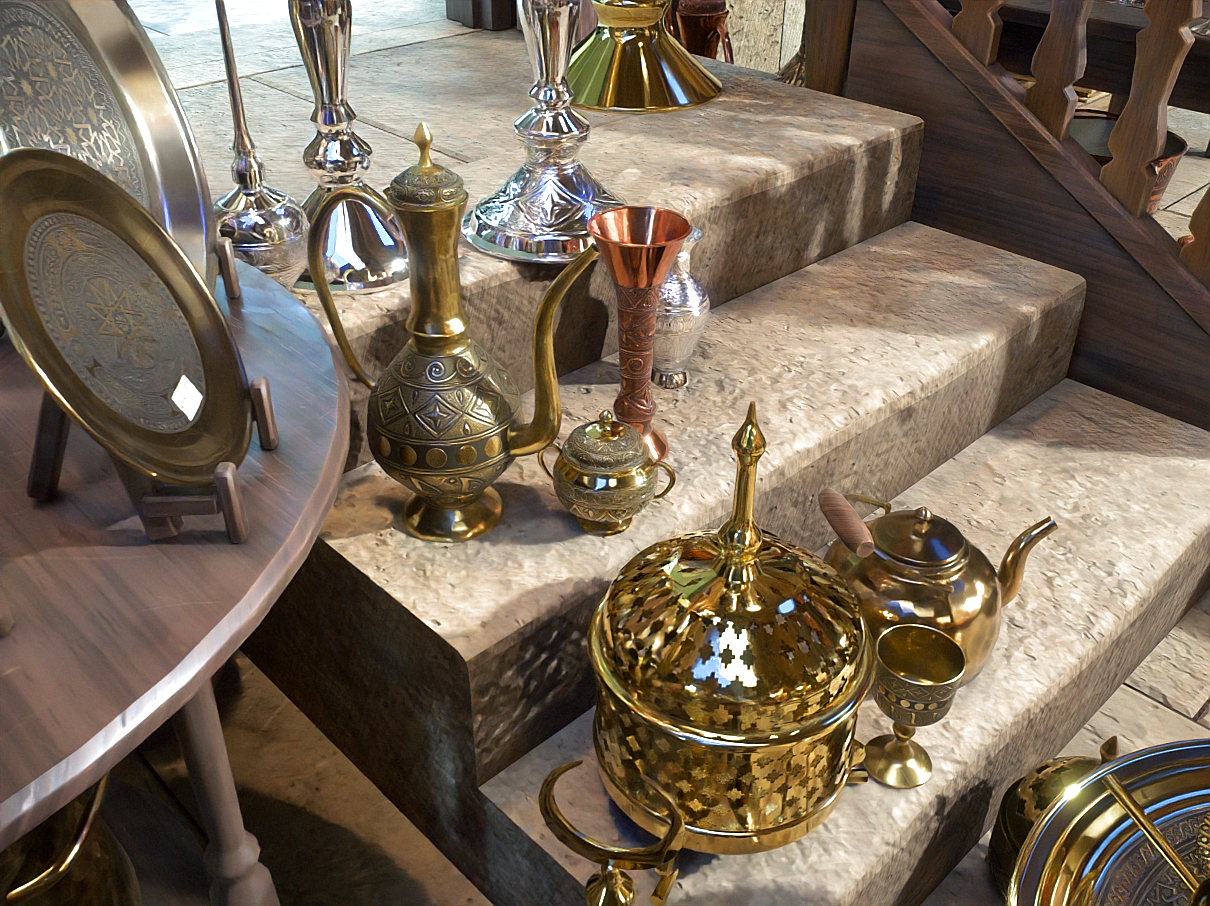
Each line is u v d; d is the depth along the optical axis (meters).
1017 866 0.718
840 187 1.584
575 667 1.044
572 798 1.002
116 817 1.029
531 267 1.225
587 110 1.686
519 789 1.010
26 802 0.429
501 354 1.241
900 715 0.965
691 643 1.060
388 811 1.185
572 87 1.709
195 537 0.564
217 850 0.769
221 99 1.724
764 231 1.496
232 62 0.951
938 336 1.422
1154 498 1.402
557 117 1.201
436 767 1.064
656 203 1.363
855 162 1.589
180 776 1.223
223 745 0.730
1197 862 0.734
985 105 1.633
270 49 1.990
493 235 1.229
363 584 1.025
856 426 1.263
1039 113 1.592
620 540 1.060
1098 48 1.640
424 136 0.887
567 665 1.033
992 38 1.603
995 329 1.447
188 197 0.782
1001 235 1.703
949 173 1.727
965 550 1.100
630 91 1.680
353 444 1.144
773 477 1.180
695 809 0.934
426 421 0.965
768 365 1.352
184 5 2.299
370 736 1.165
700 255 1.416
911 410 1.330
